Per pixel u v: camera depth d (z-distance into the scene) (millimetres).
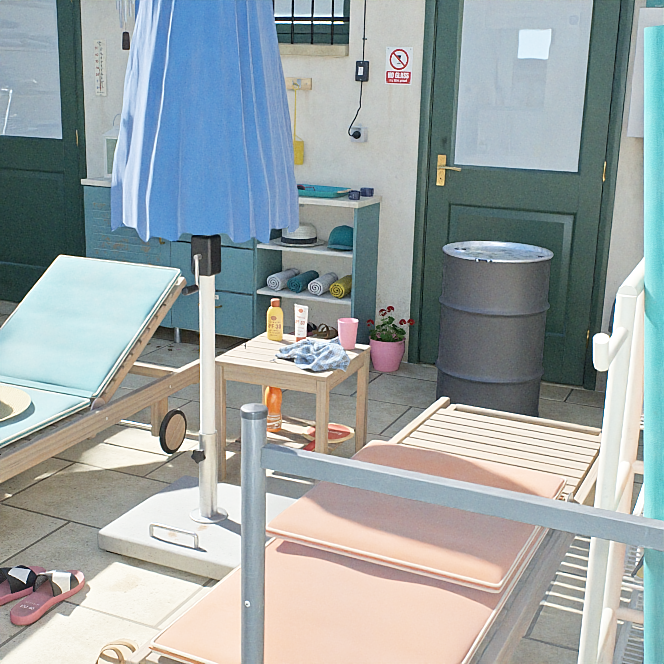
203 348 2926
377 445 2810
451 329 4148
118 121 5483
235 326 5087
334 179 5018
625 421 1871
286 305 5288
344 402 4429
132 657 1930
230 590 2104
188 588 2798
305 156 5056
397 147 4839
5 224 6000
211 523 3033
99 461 3686
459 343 4122
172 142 2582
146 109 2593
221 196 2588
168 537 2936
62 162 5711
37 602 2649
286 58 4977
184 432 3819
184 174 2570
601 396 4618
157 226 2605
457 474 2627
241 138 2574
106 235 5294
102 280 3785
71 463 3662
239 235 2637
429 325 4984
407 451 2766
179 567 2860
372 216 4869
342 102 4905
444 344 4210
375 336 4905
